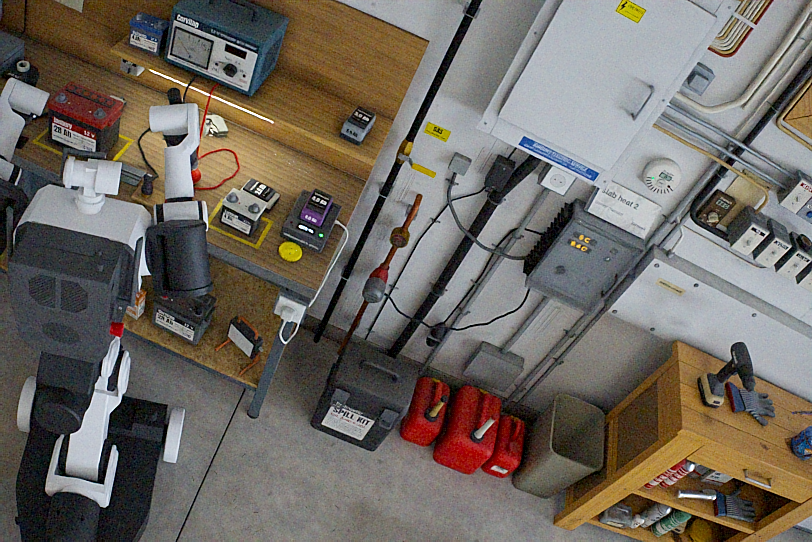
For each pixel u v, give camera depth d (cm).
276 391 270.8
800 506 232.6
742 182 200.8
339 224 212.3
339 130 200.6
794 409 240.0
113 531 195.5
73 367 140.0
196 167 190.8
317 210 201.1
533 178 219.4
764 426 227.0
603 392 283.6
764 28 167.0
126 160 198.8
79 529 175.9
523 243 238.6
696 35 162.7
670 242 223.7
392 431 278.5
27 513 187.4
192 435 245.0
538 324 264.2
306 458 256.6
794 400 243.6
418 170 214.3
